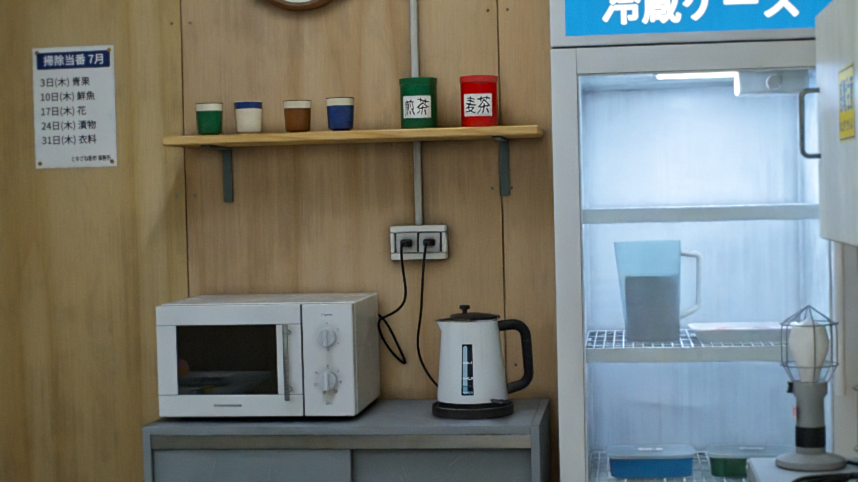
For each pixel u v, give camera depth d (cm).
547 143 353.6
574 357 294.0
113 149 367.1
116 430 369.4
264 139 339.8
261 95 362.0
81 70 367.5
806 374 217.4
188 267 365.8
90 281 369.0
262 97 362.0
